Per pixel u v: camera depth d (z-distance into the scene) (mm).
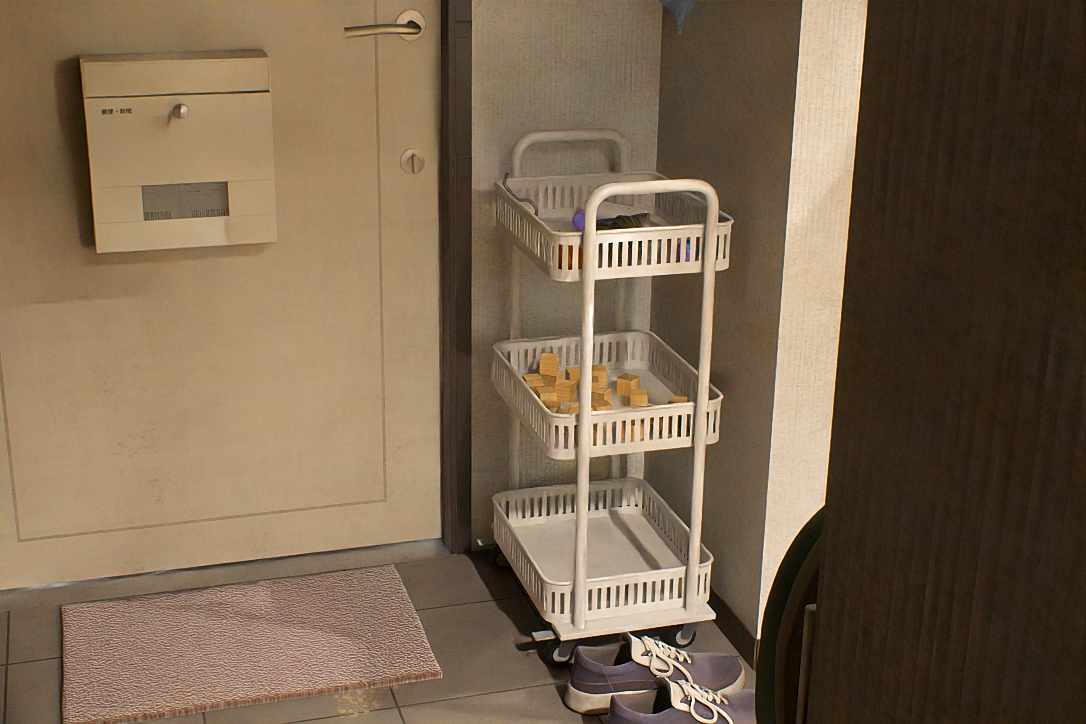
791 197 2330
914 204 491
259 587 2825
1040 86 422
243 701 2470
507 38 2686
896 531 520
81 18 2523
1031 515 443
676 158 2747
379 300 2833
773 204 2381
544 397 2666
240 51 2601
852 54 2281
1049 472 433
